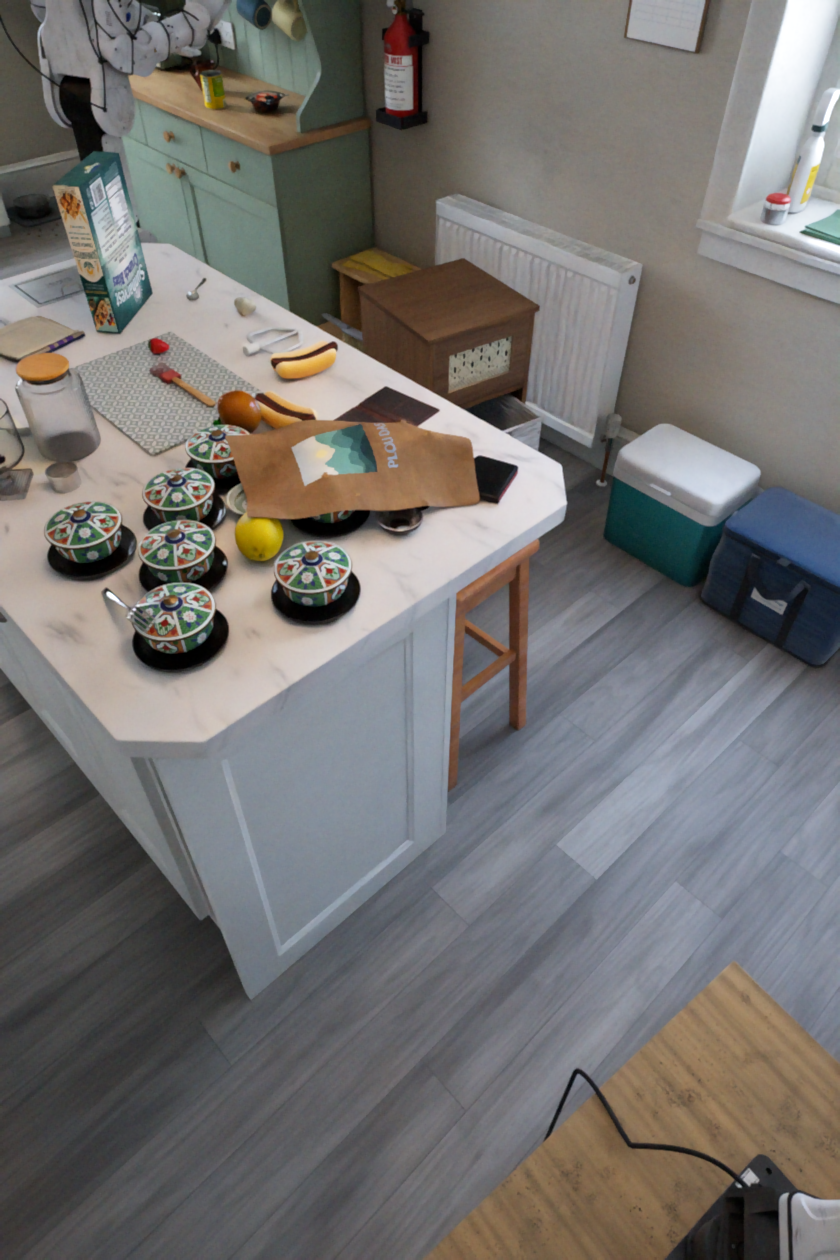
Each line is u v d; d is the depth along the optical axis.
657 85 2.231
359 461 1.379
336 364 1.761
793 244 2.145
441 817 1.946
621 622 2.510
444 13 2.600
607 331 2.578
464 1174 1.540
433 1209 1.504
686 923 1.867
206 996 1.754
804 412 2.382
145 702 1.135
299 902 1.677
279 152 2.835
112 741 1.118
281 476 1.412
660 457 2.515
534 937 1.843
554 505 1.436
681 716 2.266
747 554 2.342
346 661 1.224
